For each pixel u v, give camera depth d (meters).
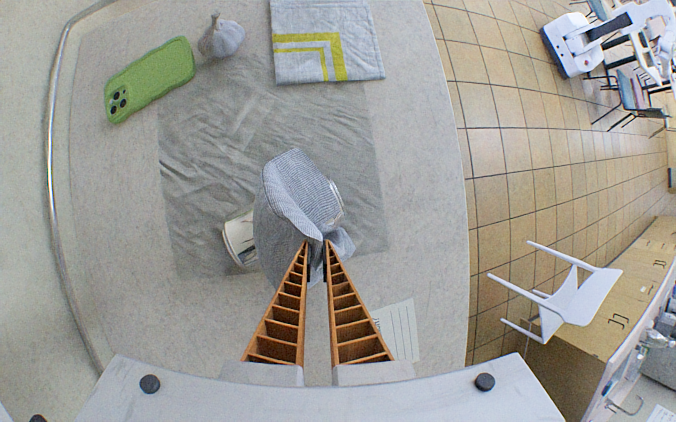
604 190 1.699
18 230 0.144
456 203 0.336
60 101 0.220
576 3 1.491
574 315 0.792
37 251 0.173
